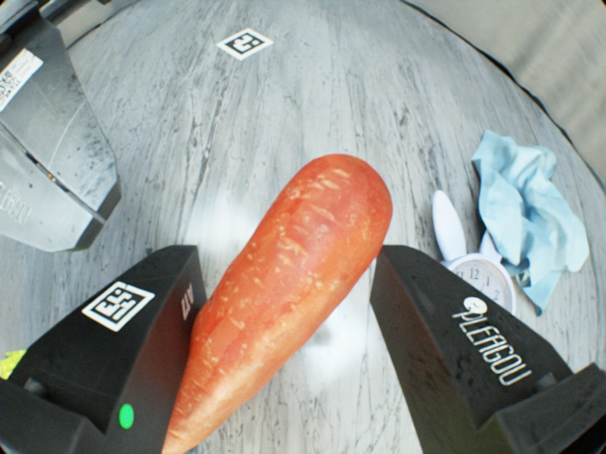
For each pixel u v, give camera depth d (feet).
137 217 0.886
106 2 0.243
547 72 1.099
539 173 0.843
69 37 1.189
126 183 0.923
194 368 0.246
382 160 1.010
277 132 1.020
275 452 0.678
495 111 1.177
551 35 0.873
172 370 0.207
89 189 0.190
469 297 0.223
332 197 0.258
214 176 0.949
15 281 0.751
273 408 0.729
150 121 1.015
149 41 1.200
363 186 0.263
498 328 0.181
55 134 0.170
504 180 0.864
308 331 0.266
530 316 0.851
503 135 1.126
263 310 0.244
